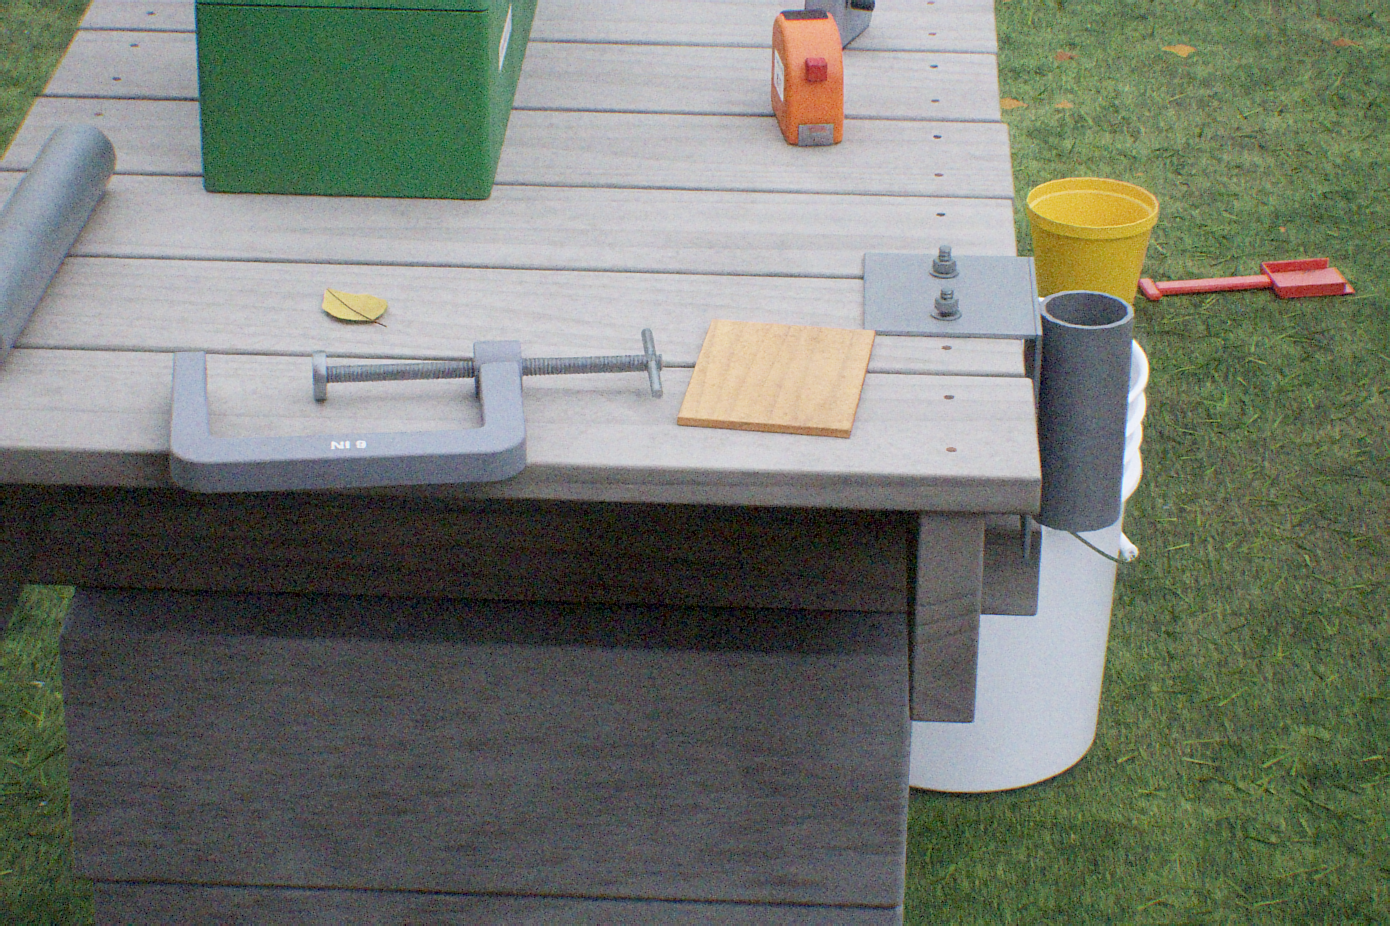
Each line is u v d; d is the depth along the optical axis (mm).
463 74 2388
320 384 2131
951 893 3146
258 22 2379
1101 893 3154
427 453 2045
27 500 2283
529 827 2417
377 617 2392
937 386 2176
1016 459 2089
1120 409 2301
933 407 2150
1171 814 3271
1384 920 3122
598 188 2449
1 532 2212
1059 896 3149
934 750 3269
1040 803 3285
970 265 2329
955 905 3135
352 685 2377
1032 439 2113
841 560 2387
